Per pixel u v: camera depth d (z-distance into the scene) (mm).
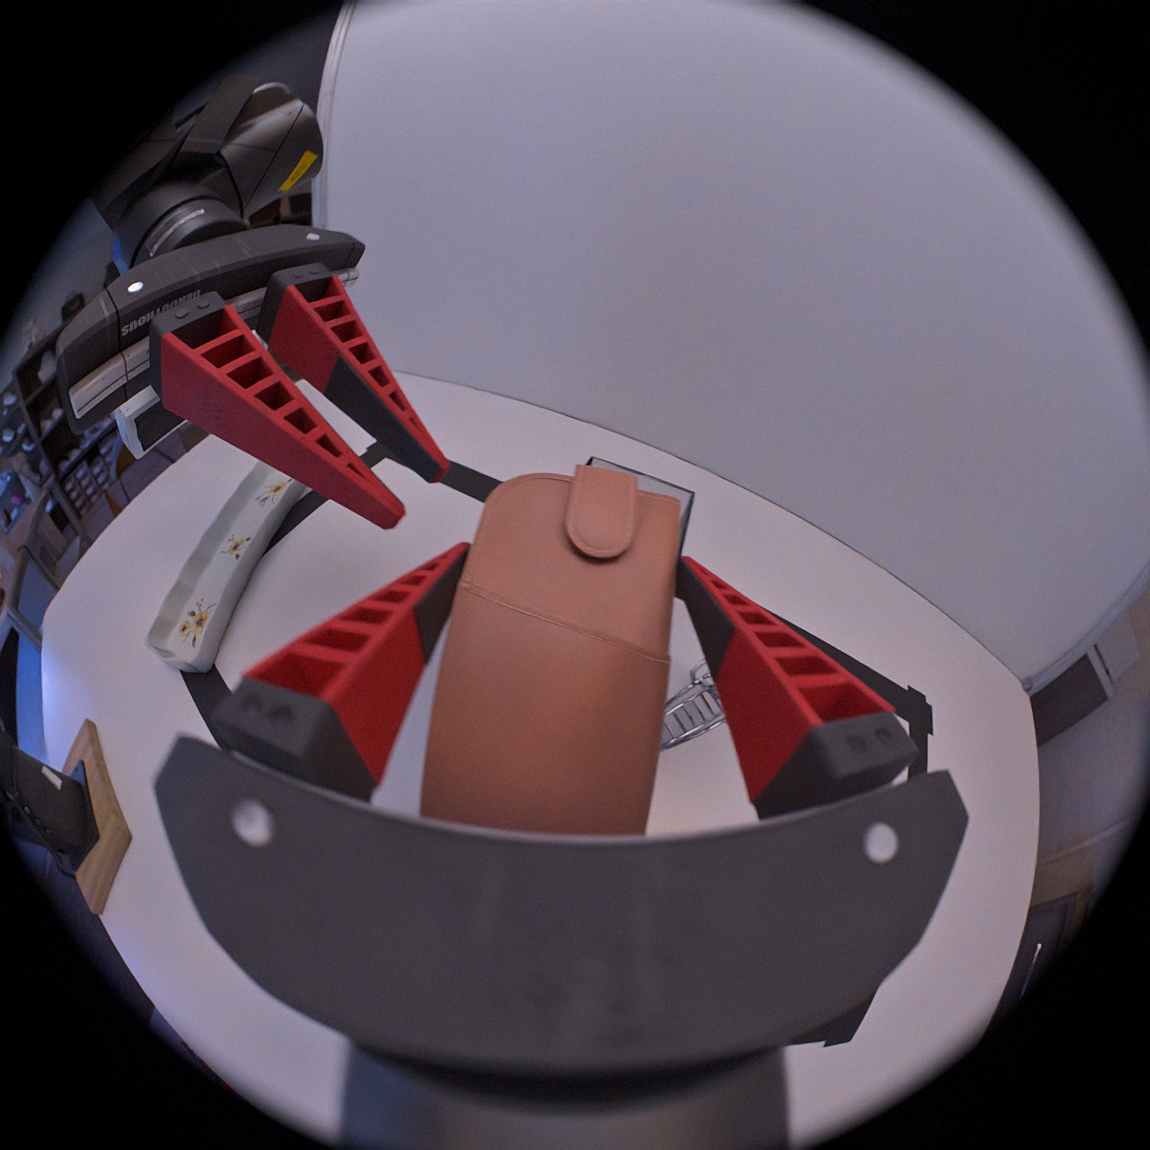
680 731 203
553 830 103
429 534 280
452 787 102
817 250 170
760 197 158
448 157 207
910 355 182
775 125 88
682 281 257
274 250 59
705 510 343
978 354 129
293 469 81
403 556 263
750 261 212
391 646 75
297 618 215
